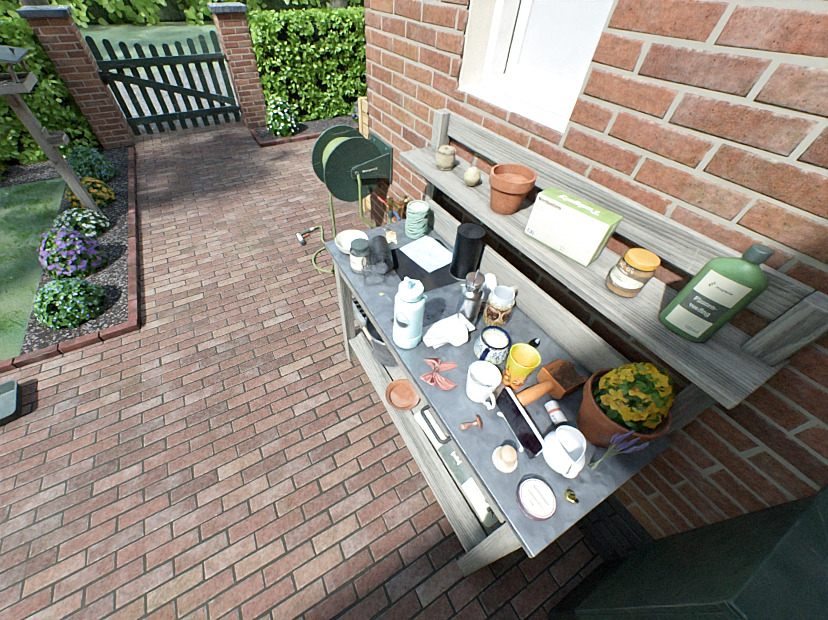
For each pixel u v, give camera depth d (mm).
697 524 958
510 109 1067
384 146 1821
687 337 687
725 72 612
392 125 1700
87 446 1671
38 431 1720
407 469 1614
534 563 1372
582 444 792
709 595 621
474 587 1316
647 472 1045
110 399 1845
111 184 3468
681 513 993
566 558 1386
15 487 1542
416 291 911
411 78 1433
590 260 835
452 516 1292
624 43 730
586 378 977
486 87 1238
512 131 1061
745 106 605
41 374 1948
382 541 1414
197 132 4591
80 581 1317
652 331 705
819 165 554
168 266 2628
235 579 1325
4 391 1850
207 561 1361
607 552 1341
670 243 756
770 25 552
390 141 1777
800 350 648
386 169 1845
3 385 1834
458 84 1222
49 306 2078
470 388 904
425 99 1395
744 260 577
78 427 1735
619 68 755
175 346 2098
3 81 2266
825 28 509
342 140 1759
